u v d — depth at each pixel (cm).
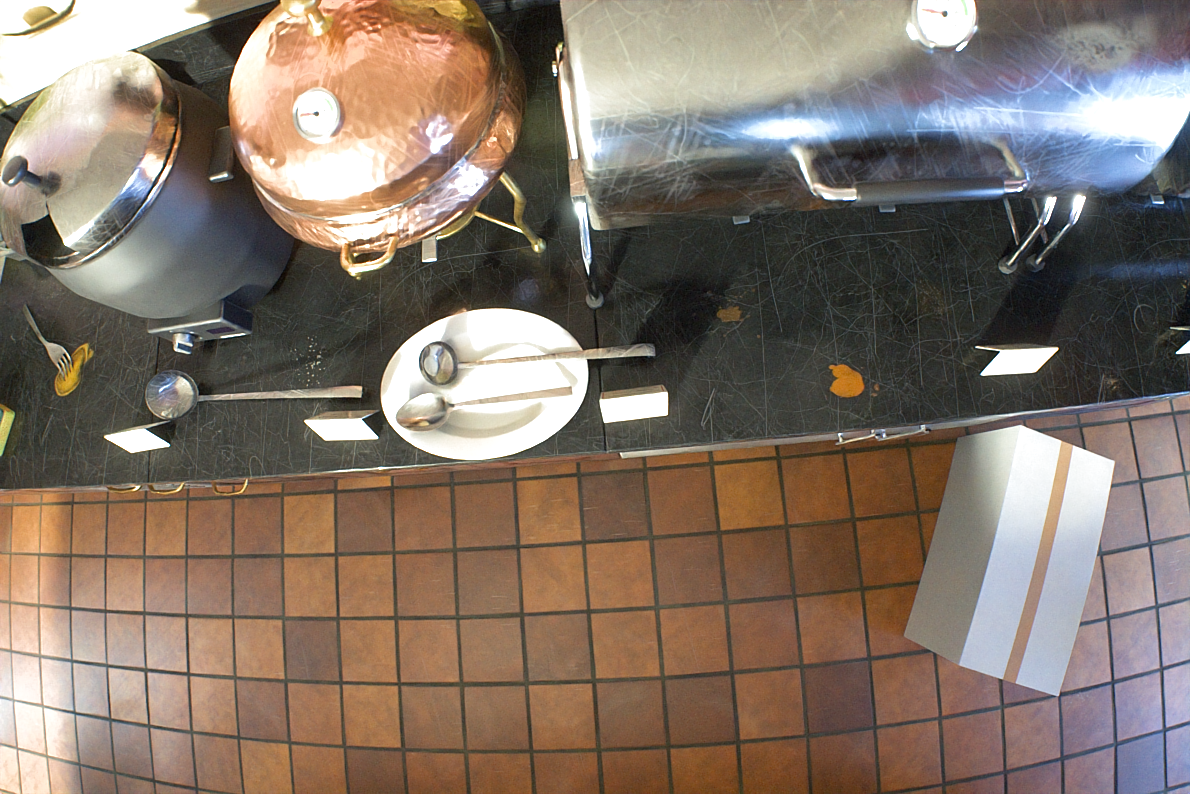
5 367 90.9
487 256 83.2
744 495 158.5
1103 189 48.4
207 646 165.9
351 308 84.0
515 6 91.8
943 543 143.2
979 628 117.4
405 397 78.1
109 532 177.8
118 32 83.3
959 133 43.0
